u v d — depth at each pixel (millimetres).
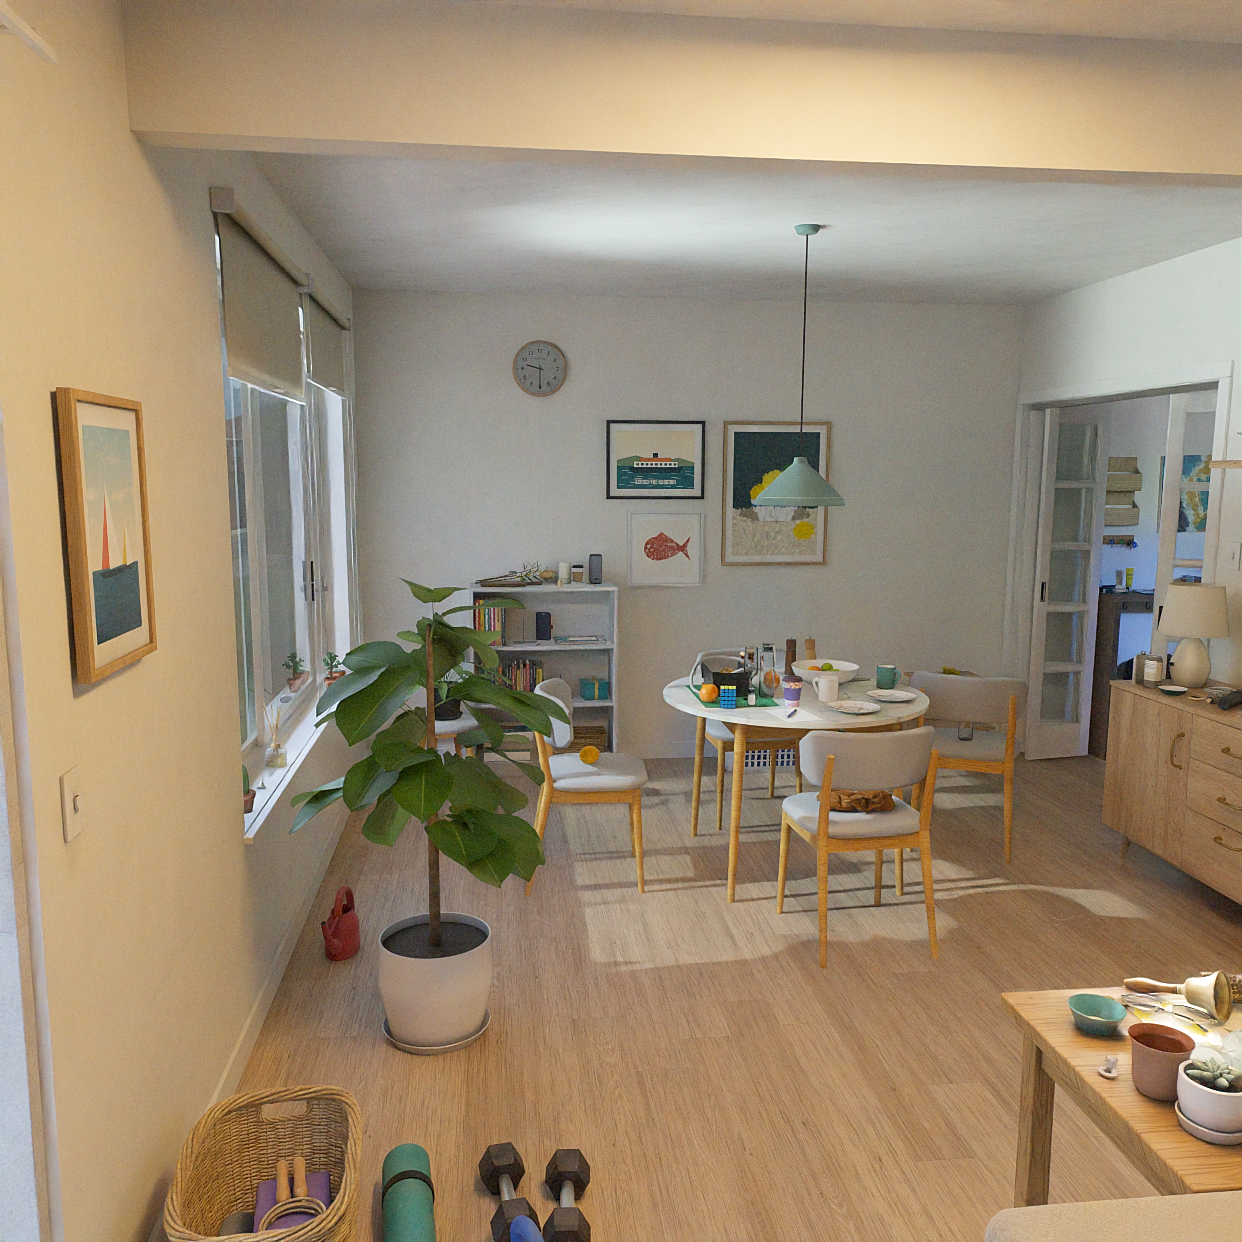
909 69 2349
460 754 5449
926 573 6304
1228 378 4448
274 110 2206
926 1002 3384
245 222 2987
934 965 3638
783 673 4906
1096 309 5425
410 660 3036
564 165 3383
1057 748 6265
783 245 4549
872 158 2367
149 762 2240
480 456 5891
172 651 2409
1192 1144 1457
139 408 2100
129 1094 2101
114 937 2025
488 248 4636
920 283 5445
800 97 2330
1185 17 2292
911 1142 2678
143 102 2175
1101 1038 1726
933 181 3555
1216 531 4533
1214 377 4532
